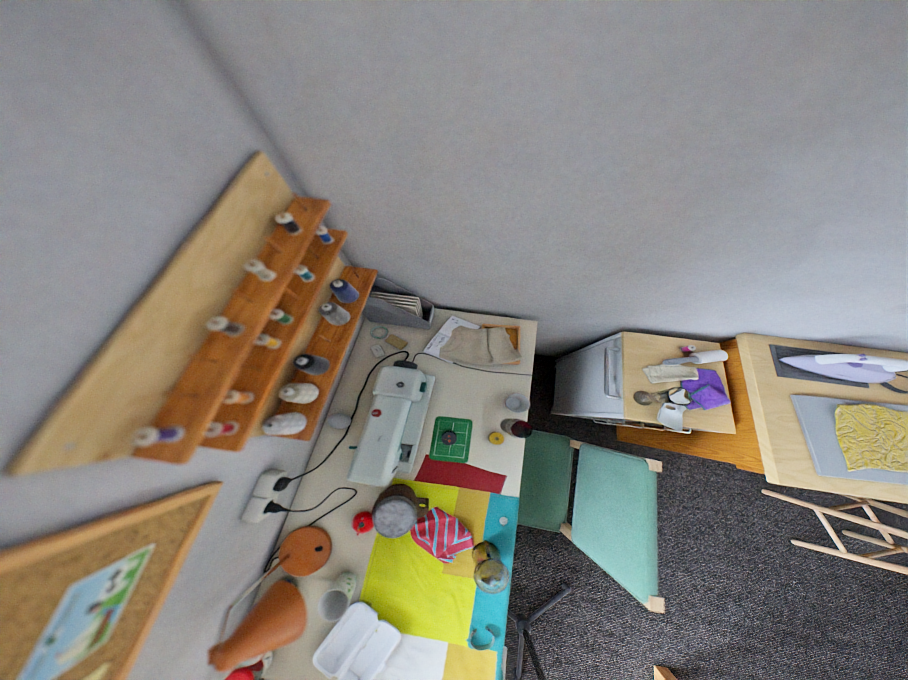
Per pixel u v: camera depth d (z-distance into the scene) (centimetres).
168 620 53.3
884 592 139.9
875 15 27.2
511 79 36.6
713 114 37.2
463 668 76.4
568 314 112.6
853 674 127.9
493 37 32.7
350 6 31.8
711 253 64.4
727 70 32.7
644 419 98.6
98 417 33.8
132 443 38.2
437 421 102.7
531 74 35.7
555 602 133.0
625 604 137.4
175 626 55.3
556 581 140.8
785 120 36.7
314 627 79.7
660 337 111.6
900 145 37.7
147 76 32.5
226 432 48.1
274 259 52.0
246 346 45.0
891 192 44.3
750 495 156.9
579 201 54.9
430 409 104.7
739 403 102.9
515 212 60.3
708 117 37.6
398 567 85.4
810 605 137.7
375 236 77.0
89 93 28.4
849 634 133.5
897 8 26.6
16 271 26.4
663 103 36.8
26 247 26.6
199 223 42.2
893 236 52.5
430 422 102.8
